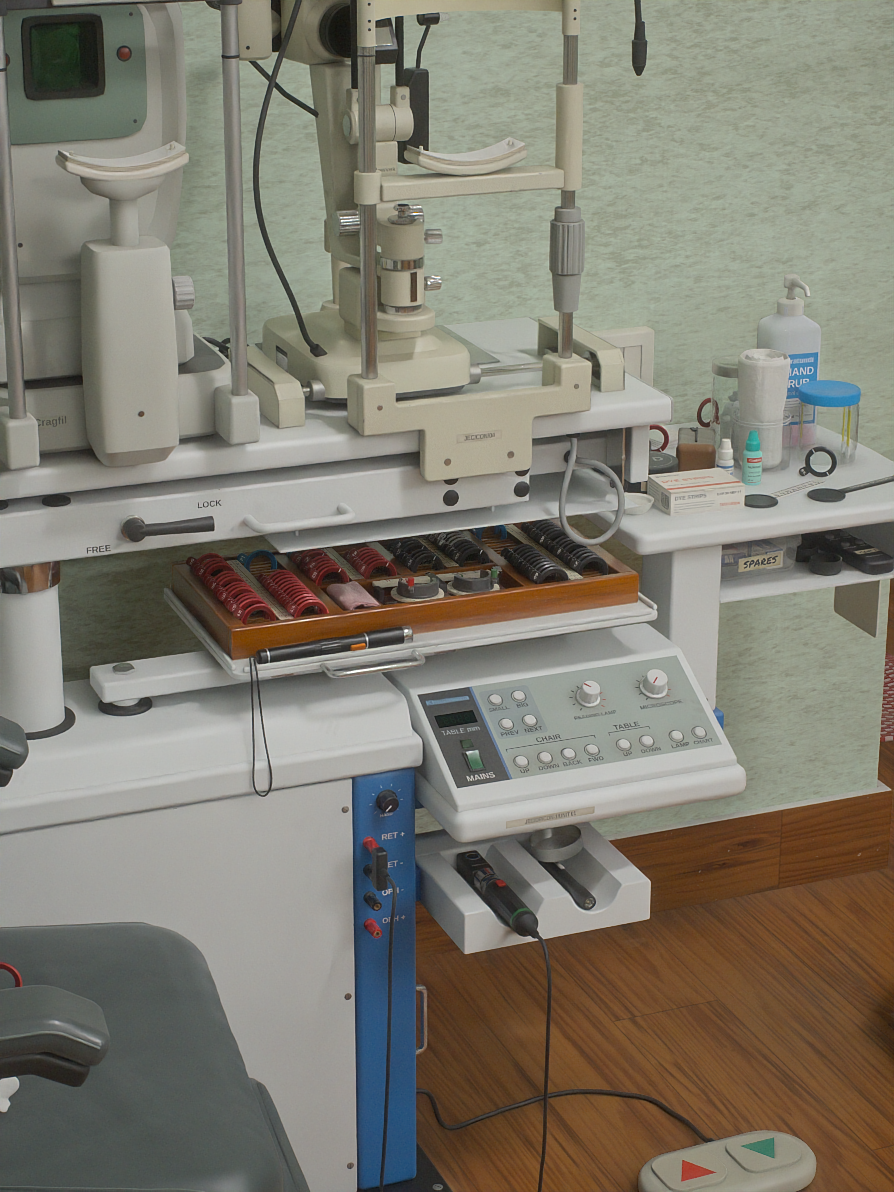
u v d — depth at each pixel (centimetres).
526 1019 326.4
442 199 309.4
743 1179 286.2
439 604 269.5
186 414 252.8
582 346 281.2
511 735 268.7
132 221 239.3
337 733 264.5
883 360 340.6
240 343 248.2
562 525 270.2
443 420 259.4
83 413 248.7
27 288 246.0
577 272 261.2
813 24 320.6
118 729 259.5
